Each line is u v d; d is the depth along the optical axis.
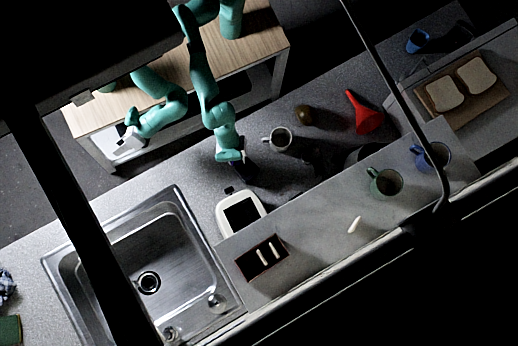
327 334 0.806
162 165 2.388
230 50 2.658
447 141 1.963
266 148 2.418
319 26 3.498
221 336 1.658
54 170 0.679
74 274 2.453
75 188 0.676
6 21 0.739
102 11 0.747
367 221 1.905
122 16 0.747
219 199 2.372
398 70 2.501
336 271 0.834
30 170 3.278
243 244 1.876
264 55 2.661
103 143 3.169
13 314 2.265
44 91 0.726
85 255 0.602
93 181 3.280
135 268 2.478
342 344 0.805
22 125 0.686
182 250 2.499
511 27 2.262
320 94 2.469
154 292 2.462
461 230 0.839
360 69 2.495
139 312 0.654
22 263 2.299
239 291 1.849
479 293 0.825
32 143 0.683
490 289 0.826
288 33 3.483
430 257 0.831
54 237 2.321
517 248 0.838
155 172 2.382
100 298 0.577
